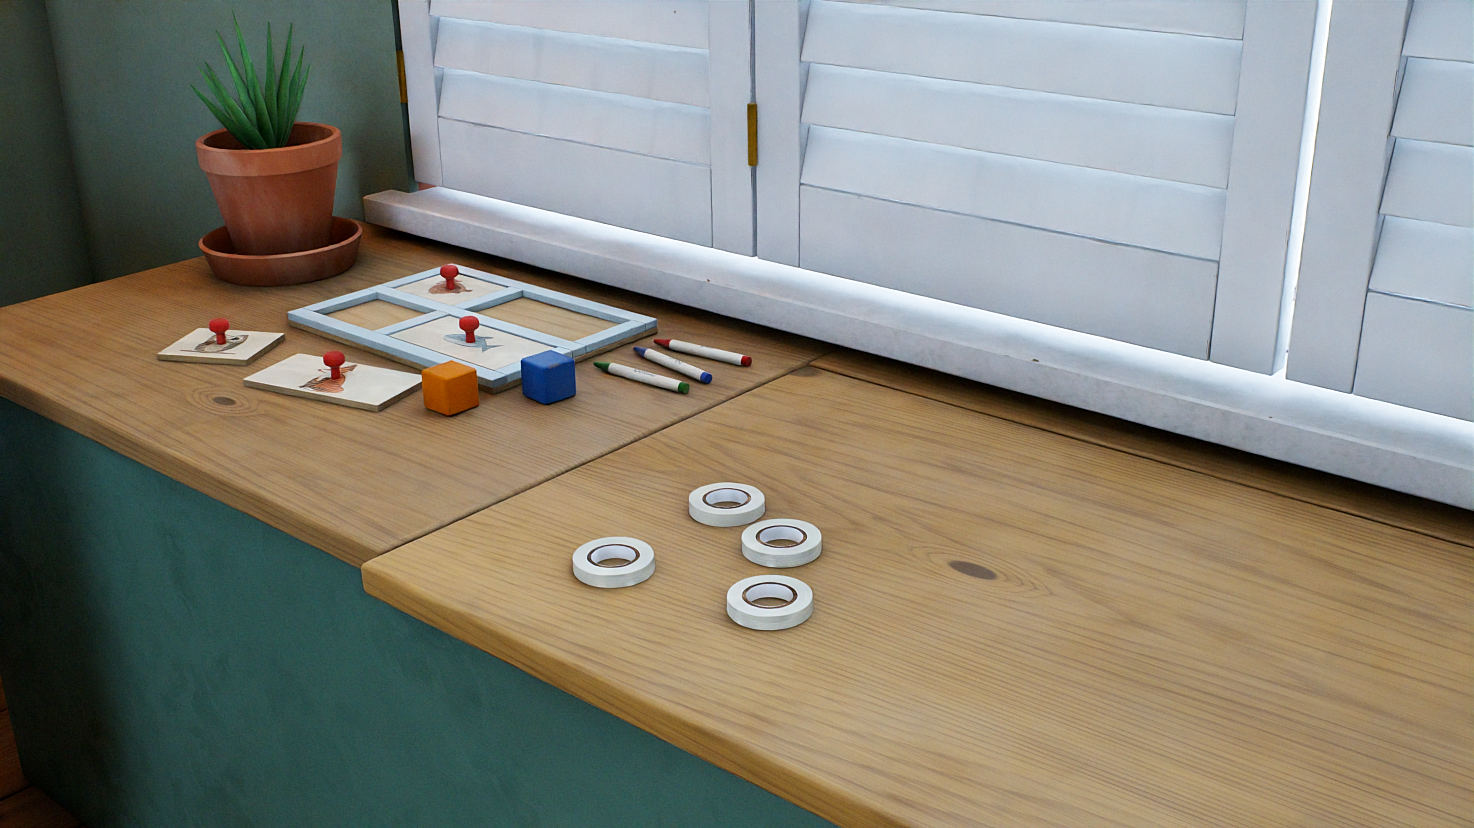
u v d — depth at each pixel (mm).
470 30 1463
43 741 1439
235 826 1216
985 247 1148
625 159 1364
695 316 1327
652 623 847
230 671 1139
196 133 1803
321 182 1424
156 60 1812
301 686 1074
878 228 1207
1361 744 732
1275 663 800
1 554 1366
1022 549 922
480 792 963
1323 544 922
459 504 990
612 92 1352
